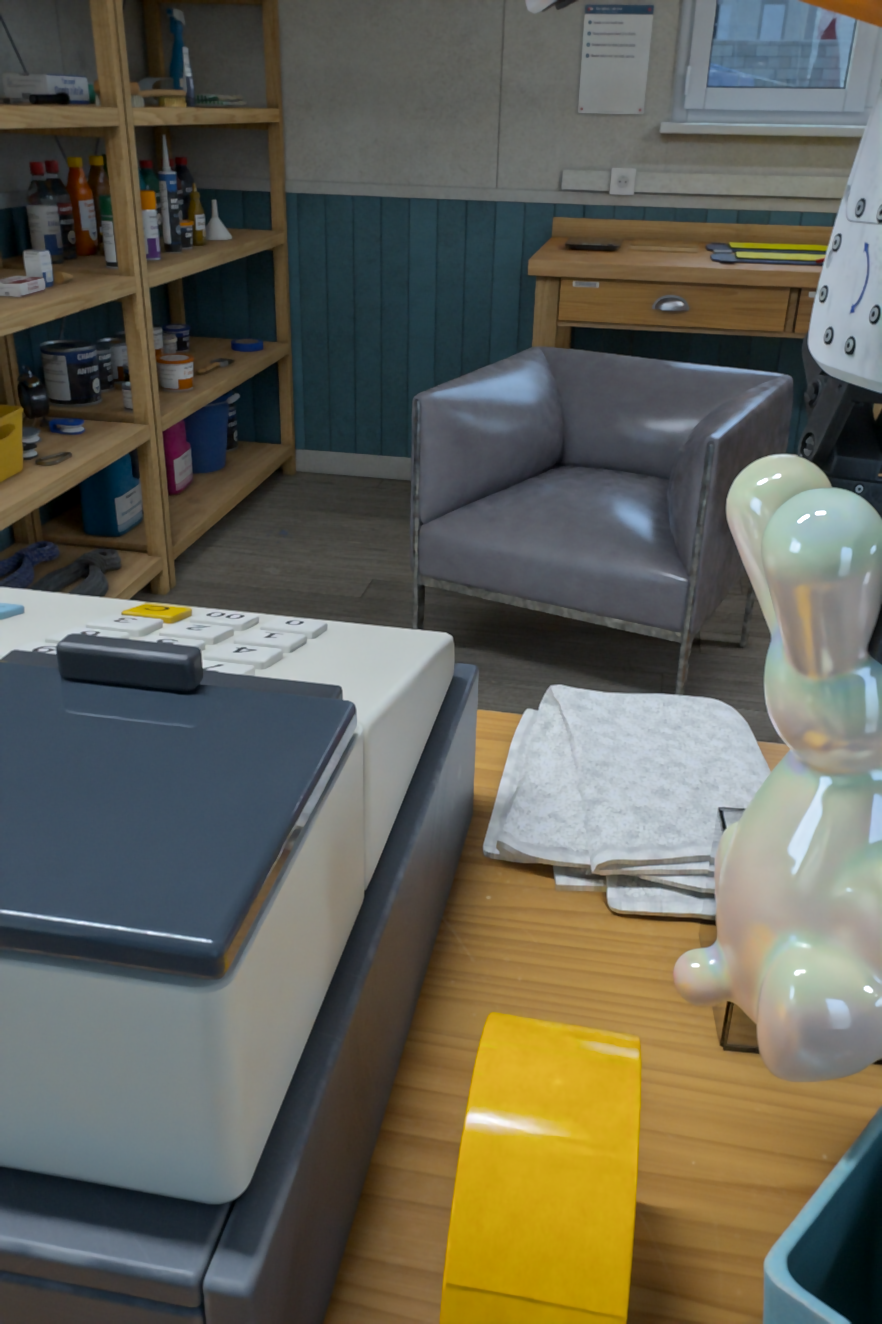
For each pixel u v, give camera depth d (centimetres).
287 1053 33.7
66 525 340.6
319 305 407.6
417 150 379.6
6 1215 30.7
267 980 30.8
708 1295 39.7
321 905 35.9
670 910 57.4
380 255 396.2
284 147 387.3
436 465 252.7
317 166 387.9
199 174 396.5
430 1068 48.5
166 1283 29.3
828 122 357.4
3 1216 30.7
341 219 393.4
